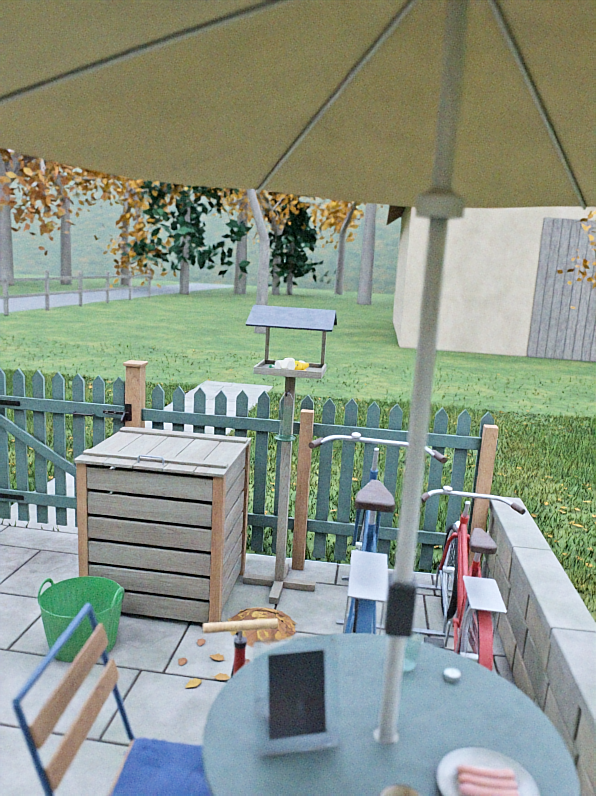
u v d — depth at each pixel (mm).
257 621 2043
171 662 2767
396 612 1298
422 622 3205
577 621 2301
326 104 1573
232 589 3426
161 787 1499
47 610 2841
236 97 1416
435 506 3594
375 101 1543
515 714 1479
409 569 1292
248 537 4044
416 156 1747
